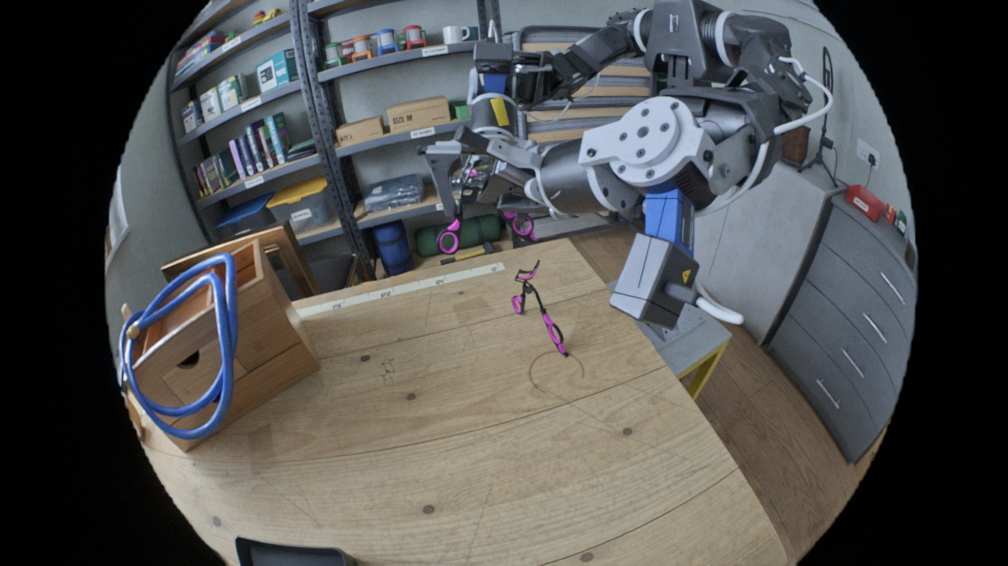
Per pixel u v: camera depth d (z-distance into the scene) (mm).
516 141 376
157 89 552
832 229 760
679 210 156
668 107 145
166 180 841
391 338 486
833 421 763
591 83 1313
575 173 205
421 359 451
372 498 287
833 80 644
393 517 271
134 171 559
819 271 852
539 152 246
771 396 1024
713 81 420
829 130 857
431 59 1341
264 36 938
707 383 1145
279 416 367
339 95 1303
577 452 326
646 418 348
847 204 680
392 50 1073
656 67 513
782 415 941
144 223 688
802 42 761
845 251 716
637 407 362
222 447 309
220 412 254
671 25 404
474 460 327
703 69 396
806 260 943
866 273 627
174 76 639
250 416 361
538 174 235
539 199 245
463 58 1380
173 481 214
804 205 859
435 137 1583
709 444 304
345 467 316
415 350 465
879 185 649
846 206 669
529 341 465
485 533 259
